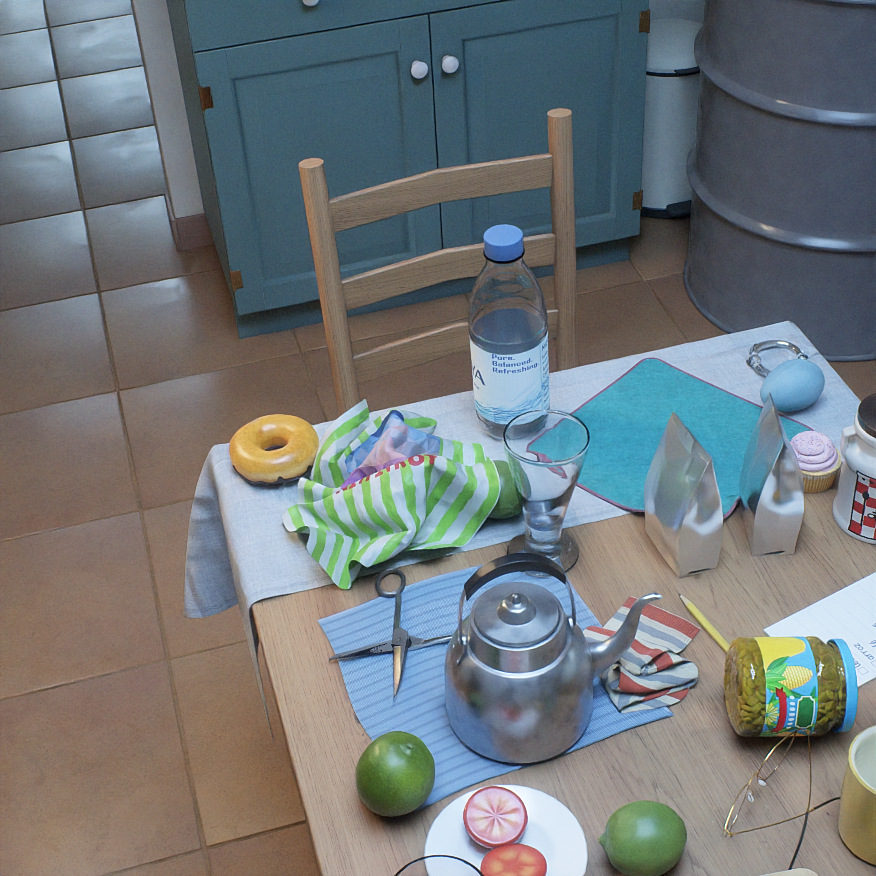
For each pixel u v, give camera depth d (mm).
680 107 3312
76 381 3108
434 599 1493
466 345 2131
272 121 2837
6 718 2392
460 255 2048
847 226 2819
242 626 2525
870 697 1366
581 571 1515
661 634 1437
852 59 2607
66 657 2490
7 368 3158
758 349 1780
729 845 1249
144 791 2262
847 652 1297
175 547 2689
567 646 1299
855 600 1459
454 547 1552
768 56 2690
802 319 2980
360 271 3105
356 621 1475
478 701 1287
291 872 2135
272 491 1638
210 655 2476
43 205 3704
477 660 1292
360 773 1262
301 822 2205
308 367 3105
